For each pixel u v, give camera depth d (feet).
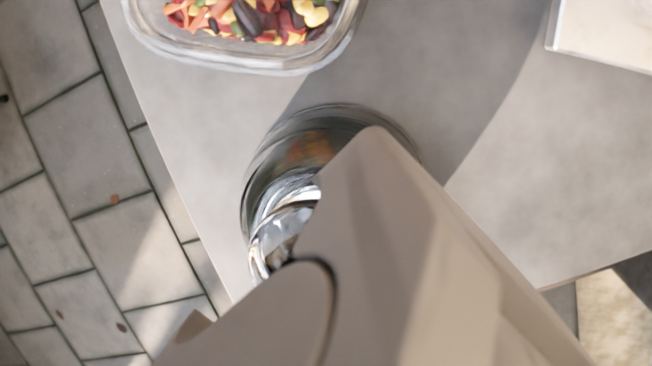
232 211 0.812
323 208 0.228
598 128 0.684
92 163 3.960
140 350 4.774
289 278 0.190
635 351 4.107
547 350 0.209
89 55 3.579
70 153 3.950
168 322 4.549
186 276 4.290
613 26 0.579
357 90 0.710
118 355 4.896
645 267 2.795
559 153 0.708
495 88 0.684
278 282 0.198
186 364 0.216
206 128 0.760
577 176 0.718
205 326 0.371
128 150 3.868
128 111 3.733
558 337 0.206
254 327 0.179
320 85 0.713
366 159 0.231
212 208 0.814
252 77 0.720
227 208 0.811
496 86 0.682
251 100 0.734
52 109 3.805
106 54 3.564
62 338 4.917
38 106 3.819
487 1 0.637
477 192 0.749
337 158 0.302
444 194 0.260
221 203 0.809
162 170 3.899
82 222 4.217
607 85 0.657
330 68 0.702
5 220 4.364
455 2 0.644
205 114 0.751
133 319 4.605
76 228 4.255
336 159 0.302
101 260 4.360
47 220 4.274
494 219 0.764
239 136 0.759
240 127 0.753
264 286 0.210
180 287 4.350
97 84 3.671
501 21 0.645
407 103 0.709
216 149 0.772
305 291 0.164
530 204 0.746
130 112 3.734
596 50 0.596
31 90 3.756
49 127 3.876
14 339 5.109
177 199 3.988
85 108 3.766
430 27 0.662
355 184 0.214
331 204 0.222
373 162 0.217
